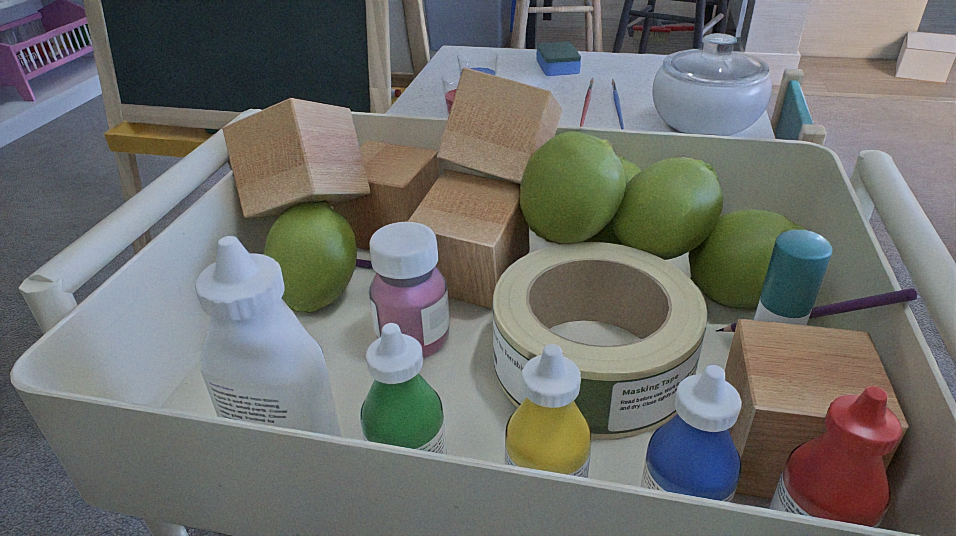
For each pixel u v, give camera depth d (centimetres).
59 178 201.5
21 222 180.8
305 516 28.2
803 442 28.9
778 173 45.7
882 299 30.8
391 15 126.3
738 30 273.1
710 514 22.4
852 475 24.5
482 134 42.2
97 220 180.7
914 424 28.0
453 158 42.8
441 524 26.3
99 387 33.4
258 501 28.3
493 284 41.5
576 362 32.5
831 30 265.7
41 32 259.7
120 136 119.8
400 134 50.4
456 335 41.5
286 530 29.2
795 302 32.4
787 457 29.6
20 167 208.1
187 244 39.0
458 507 25.4
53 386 30.6
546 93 41.1
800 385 29.2
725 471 25.8
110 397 34.3
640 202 39.1
